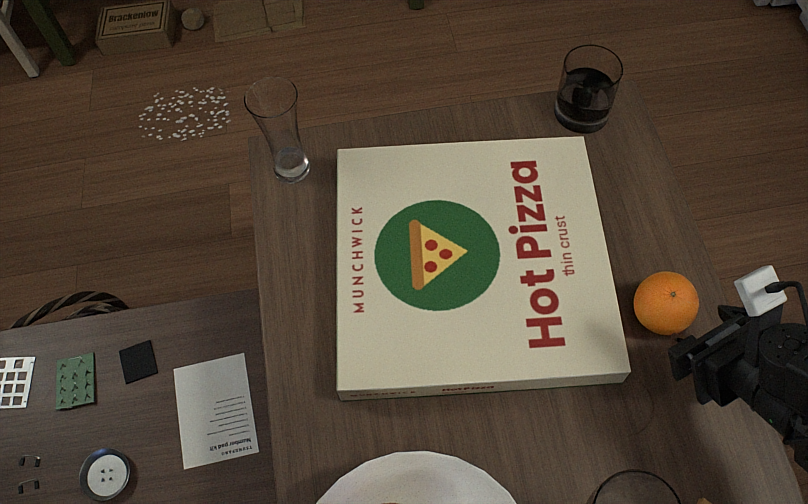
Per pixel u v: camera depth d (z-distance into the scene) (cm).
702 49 230.5
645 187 94.9
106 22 230.9
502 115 101.1
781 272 190.1
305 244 91.4
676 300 79.0
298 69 228.3
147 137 216.1
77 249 197.2
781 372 59.7
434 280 84.0
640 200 93.9
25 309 188.3
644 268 89.0
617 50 230.4
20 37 239.6
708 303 86.5
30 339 102.6
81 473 91.9
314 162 97.6
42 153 214.2
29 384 99.0
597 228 87.0
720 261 192.1
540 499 75.7
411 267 84.9
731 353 68.8
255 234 92.3
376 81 225.1
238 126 217.4
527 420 79.9
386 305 82.5
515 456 78.0
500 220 87.8
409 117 101.2
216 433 95.6
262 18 237.7
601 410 80.3
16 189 207.8
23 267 194.7
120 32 228.3
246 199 204.3
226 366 100.3
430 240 86.6
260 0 242.1
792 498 74.8
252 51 232.7
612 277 83.8
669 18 237.6
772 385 61.6
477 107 101.9
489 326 81.1
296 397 81.7
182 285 191.2
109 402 97.9
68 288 191.3
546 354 79.3
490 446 78.6
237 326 103.3
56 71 230.9
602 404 80.6
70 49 227.5
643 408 80.3
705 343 71.1
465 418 80.2
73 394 97.9
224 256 195.4
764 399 64.9
